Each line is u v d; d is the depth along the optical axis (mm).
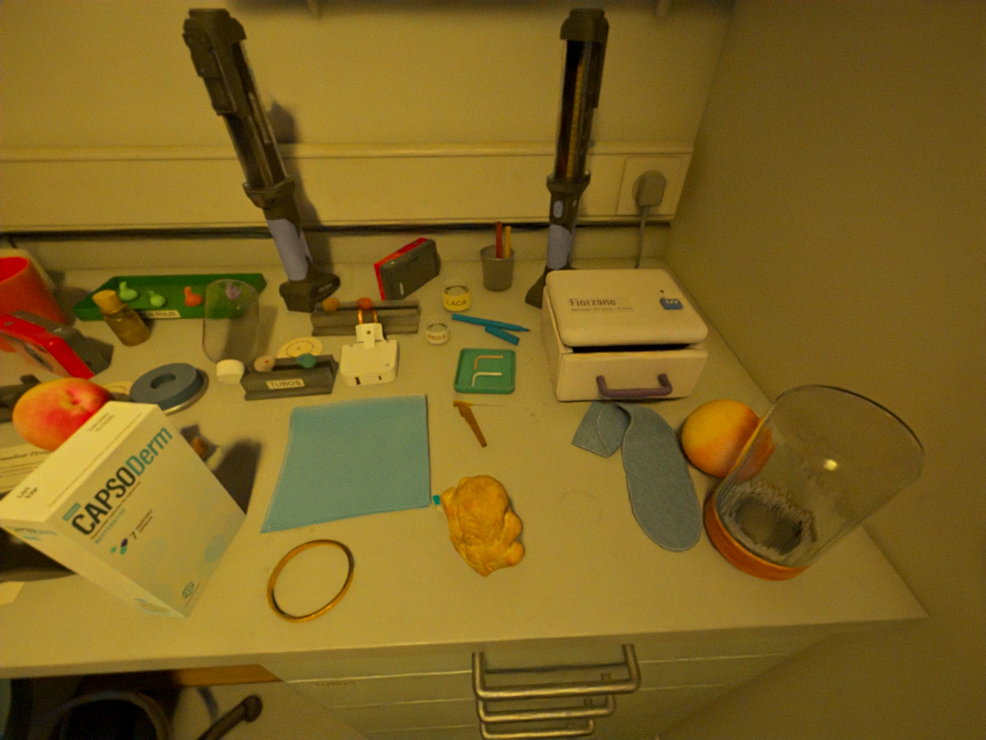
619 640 322
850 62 376
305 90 582
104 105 583
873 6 353
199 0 515
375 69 569
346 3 523
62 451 251
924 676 328
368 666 397
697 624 315
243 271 725
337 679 426
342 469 412
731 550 336
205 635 310
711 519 355
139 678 948
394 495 391
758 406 484
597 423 448
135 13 520
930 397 317
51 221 637
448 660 396
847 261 385
